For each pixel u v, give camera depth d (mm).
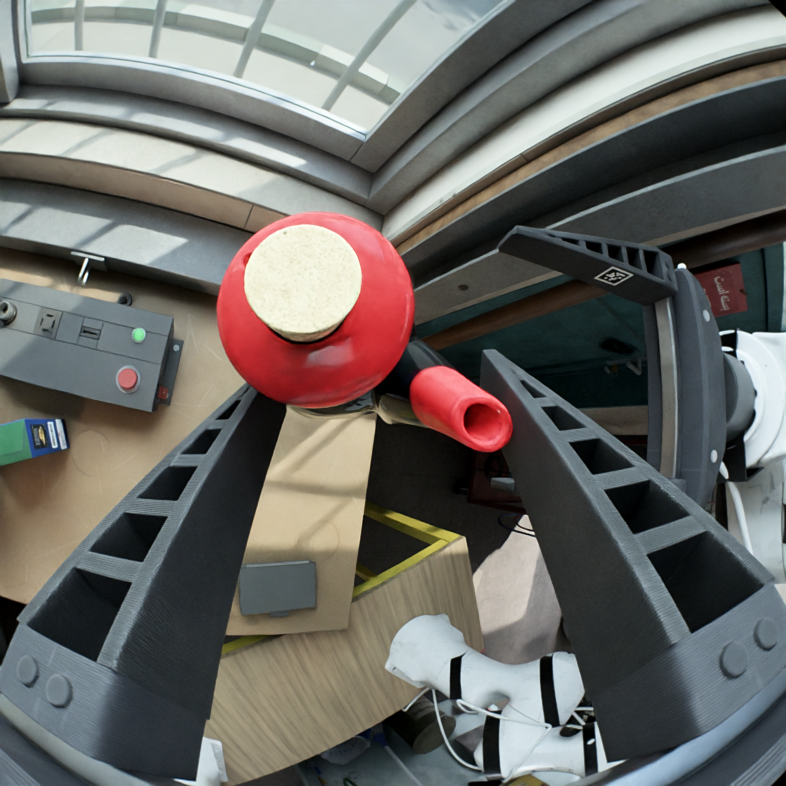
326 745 519
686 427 127
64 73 168
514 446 75
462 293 338
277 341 64
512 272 281
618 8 104
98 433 342
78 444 326
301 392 67
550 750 289
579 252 121
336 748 1156
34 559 267
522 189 249
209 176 324
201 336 422
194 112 294
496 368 85
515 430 74
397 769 1099
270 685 487
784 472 124
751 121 87
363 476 535
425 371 87
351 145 370
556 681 380
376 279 65
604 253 123
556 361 1292
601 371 1208
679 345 134
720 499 181
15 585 239
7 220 227
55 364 273
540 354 1247
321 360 65
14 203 230
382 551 1617
